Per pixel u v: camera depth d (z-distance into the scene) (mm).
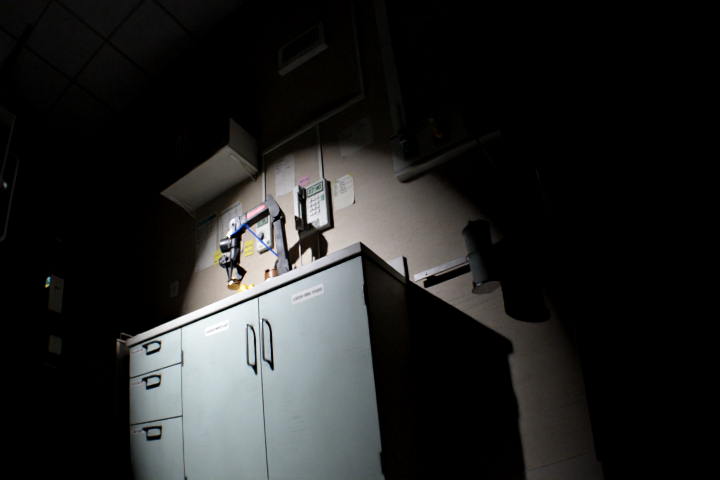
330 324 1748
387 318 1843
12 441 3952
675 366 1459
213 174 2774
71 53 3283
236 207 2852
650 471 1133
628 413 1509
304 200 2534
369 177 2411
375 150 2438
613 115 1849
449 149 2155
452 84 2313
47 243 4404
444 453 1852
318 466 1612
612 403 1552
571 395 1664
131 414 2208
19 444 3836
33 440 3653
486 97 2129
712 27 1514
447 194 2168
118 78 3660
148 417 2132
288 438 1704
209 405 1943
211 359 2006
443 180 2197
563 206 1497
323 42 2795
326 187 2501
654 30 1833
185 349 2109
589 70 1956
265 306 1927
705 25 1580
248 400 1844
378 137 2451
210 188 2889
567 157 1461
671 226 1511
